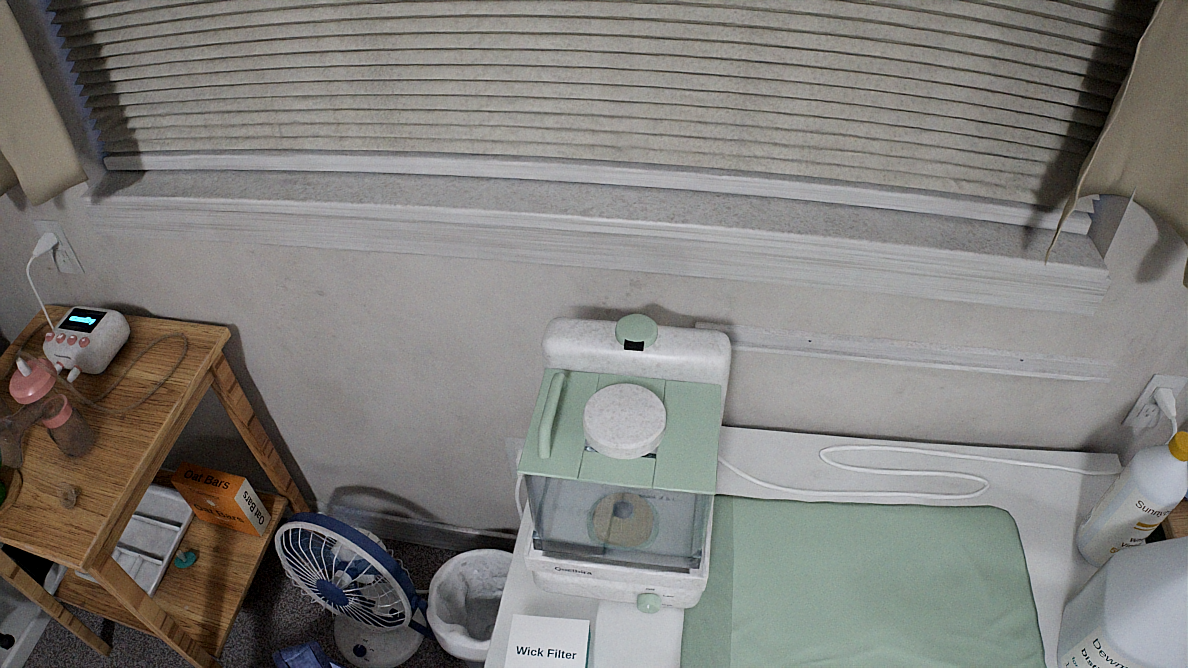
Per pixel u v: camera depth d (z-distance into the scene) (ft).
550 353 2.444
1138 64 1.810
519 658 2.383
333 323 3.374
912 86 2.309
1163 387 2.799
